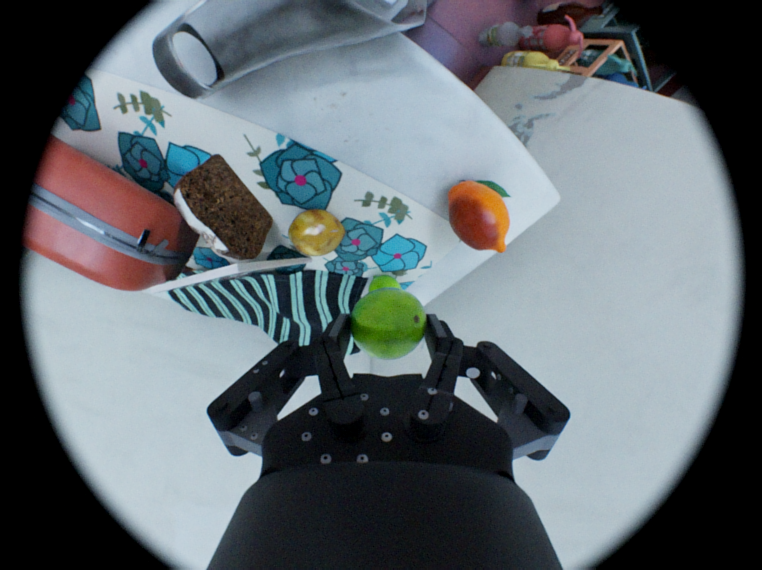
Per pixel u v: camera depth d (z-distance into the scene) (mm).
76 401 222
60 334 251
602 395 185
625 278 200
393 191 232
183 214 142
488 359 95
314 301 361
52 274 278
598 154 254
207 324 495
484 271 423
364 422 61
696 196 131
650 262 175
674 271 149
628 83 413
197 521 243
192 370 415
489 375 104
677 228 151
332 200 238
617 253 214
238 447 62
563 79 323
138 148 151
